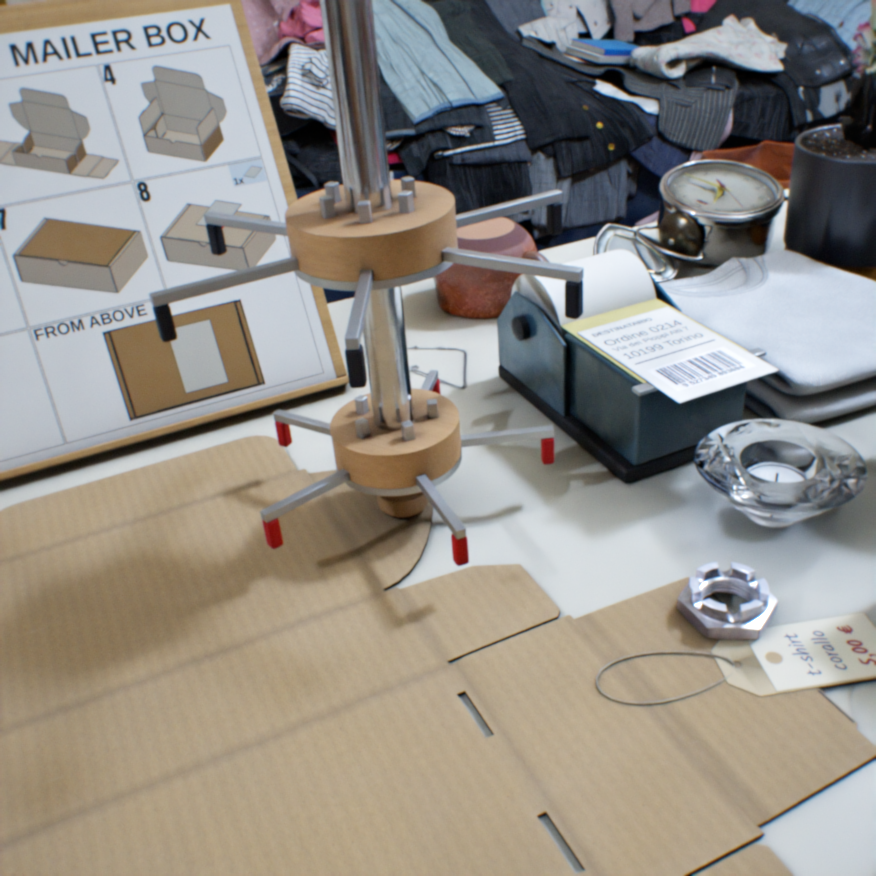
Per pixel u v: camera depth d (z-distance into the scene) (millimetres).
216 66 727
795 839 403
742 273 832
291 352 751
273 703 483
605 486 628
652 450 622
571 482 634
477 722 467
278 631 528
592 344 639
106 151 700
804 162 827
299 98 2261
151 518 627
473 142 2381
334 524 608
